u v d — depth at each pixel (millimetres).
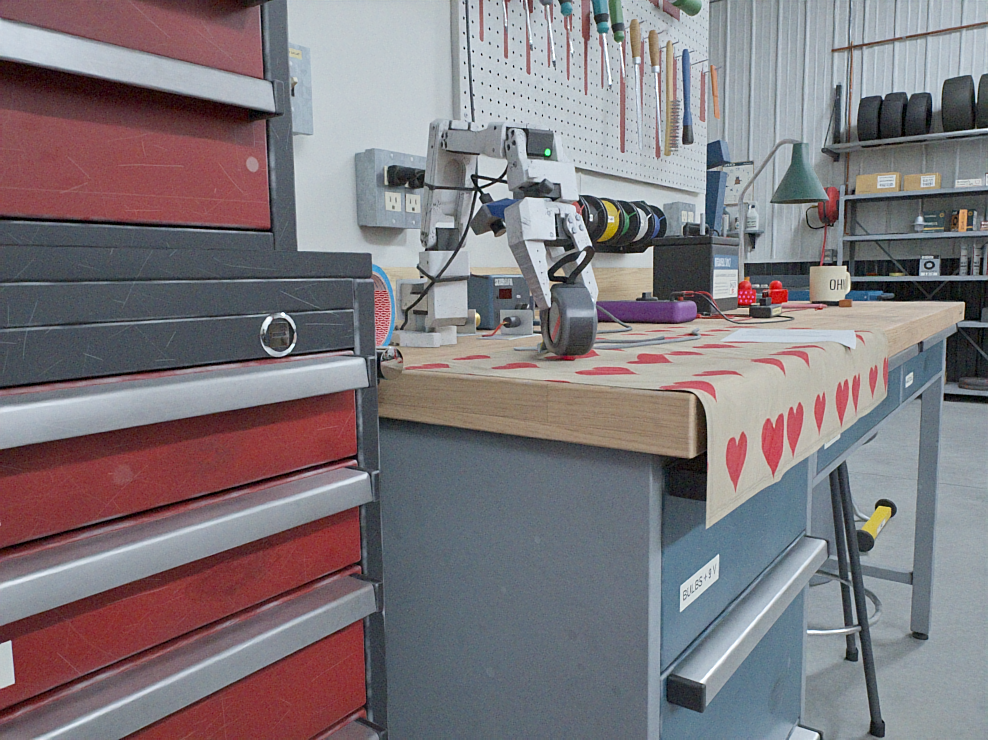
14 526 374
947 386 5845
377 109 1222
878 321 1243
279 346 494
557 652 619
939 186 5885
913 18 6011
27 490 378
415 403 668
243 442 478
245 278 473
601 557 585
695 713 653
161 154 460
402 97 1266
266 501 465
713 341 909
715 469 530
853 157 6364
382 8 1218
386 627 736
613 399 551
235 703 484
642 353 719
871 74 6223
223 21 489
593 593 592
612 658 588
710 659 623
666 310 1251
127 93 442
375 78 1215
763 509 777
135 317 417
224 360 464
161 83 428
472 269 1410
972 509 3153
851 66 6290
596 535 586
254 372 451
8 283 366
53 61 382
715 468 530
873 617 1675
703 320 1340
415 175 1157
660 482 566
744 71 6814
